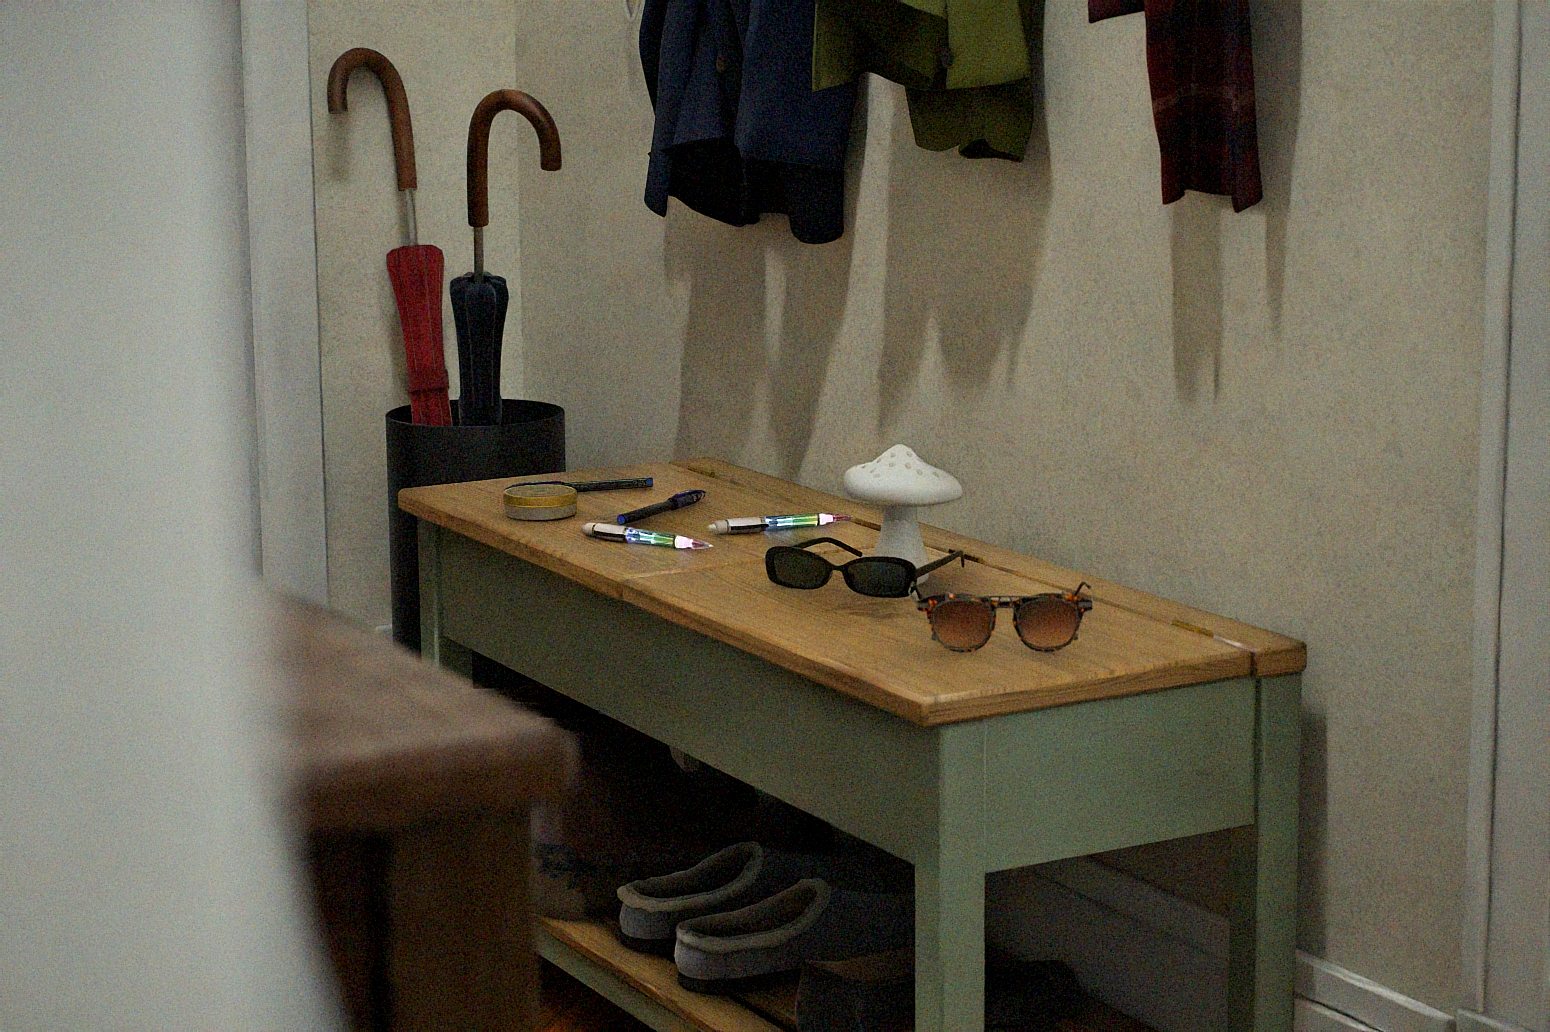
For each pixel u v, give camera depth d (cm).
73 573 21.3
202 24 21.1
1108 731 241.3
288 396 360.2
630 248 348.2
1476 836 232.3
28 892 20.9
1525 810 228.5
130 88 20.9
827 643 248.7
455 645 316.8
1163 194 251.5
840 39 286.3
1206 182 256.1
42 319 20.3
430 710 97.1
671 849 303.6
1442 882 239.8
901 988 262.8
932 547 285.9
